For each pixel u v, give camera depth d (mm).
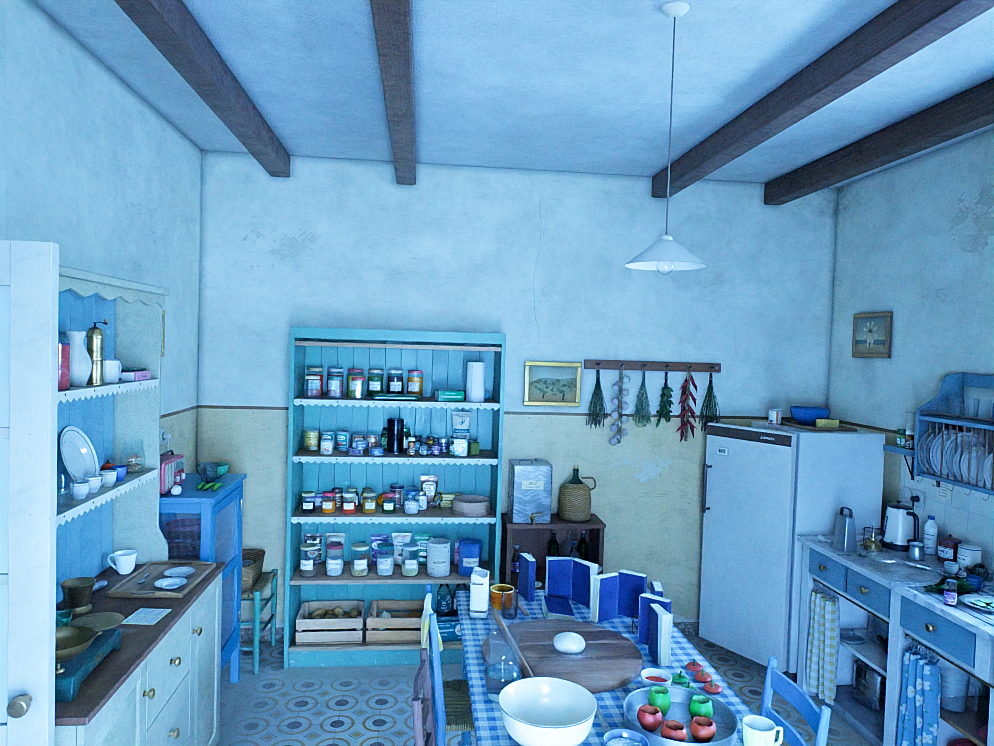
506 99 3147
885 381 4080
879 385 4132
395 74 2538
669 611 2564
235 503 3677
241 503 3737
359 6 2317
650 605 2525
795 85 2750
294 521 3927
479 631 2679
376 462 3964
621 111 3259
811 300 4615
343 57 2737
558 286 4430
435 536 4383
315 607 4265
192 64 2510
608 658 2429
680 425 4550
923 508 3736
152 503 3030
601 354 4476
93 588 2673
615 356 4486
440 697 2577
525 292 4408
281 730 3329
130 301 2656
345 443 4184
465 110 3311
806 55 2589
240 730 3317
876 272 4187
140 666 2188
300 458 3917
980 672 2633
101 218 2891
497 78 2903
